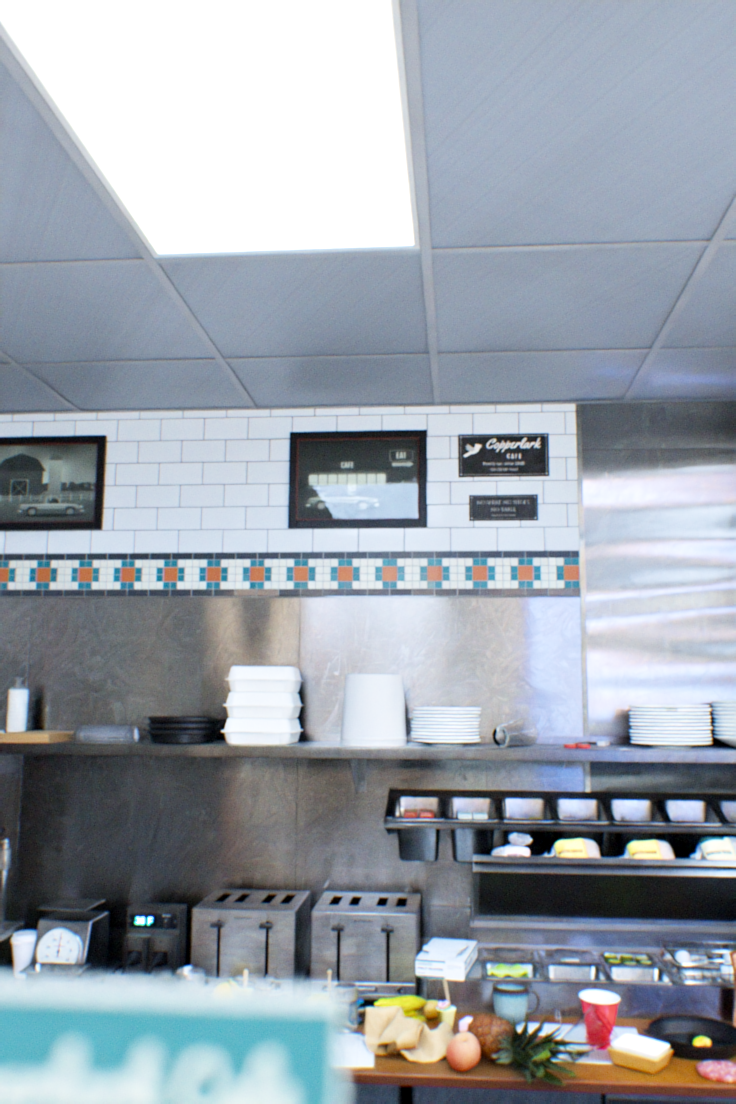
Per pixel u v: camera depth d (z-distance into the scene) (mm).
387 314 2574
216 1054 178
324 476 3364
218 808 3238
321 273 2326
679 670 3174
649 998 2665
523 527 3288
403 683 3245
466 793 3152
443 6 1418
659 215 2033
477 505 3305
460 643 3248
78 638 3363
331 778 3220
